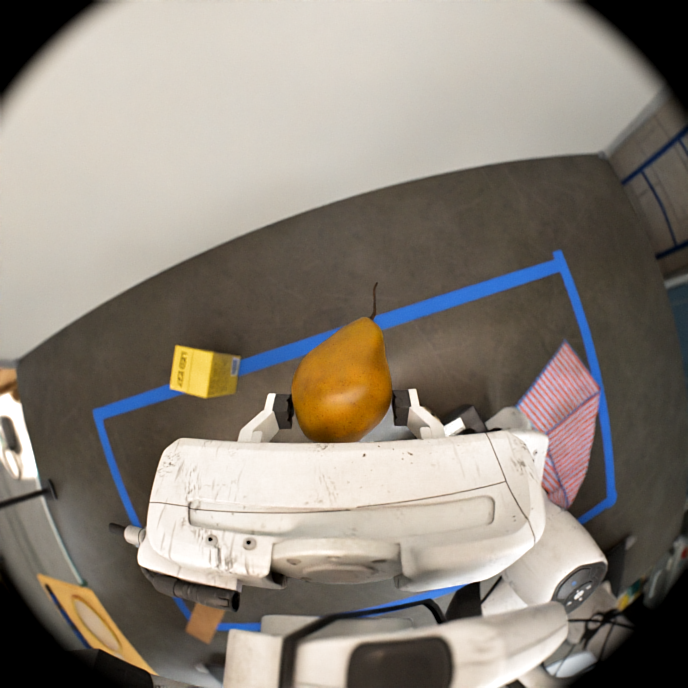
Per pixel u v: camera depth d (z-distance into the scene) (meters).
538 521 0.106
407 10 0.192
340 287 0.557
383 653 0.051
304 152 0.406
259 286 0.566
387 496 0.135
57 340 0.589
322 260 0.564
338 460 0.153
